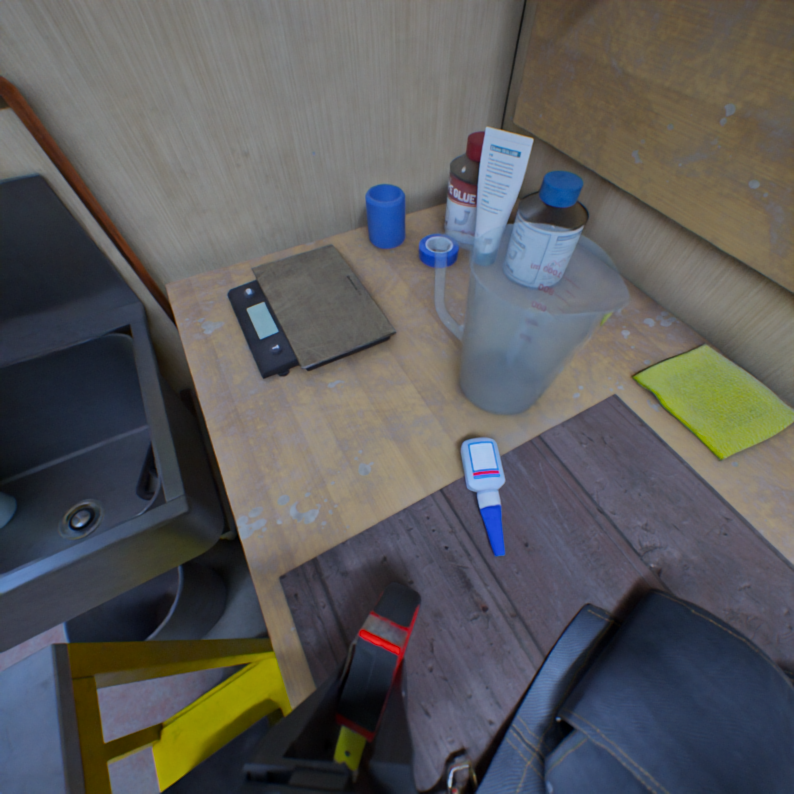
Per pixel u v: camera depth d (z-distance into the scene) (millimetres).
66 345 501
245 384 422
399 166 594
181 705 964
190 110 422
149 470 600
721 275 435
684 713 228
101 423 610
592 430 396
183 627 900
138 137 417
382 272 537
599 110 466
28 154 386
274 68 430
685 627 264
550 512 347
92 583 444
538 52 505
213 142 454
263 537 330
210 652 514
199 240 530
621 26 409
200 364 437
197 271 562
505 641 290
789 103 324
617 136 460
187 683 989
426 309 496
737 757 209
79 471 609
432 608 301
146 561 470
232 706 794
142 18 356
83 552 354
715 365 446
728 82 352
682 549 331
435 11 465
